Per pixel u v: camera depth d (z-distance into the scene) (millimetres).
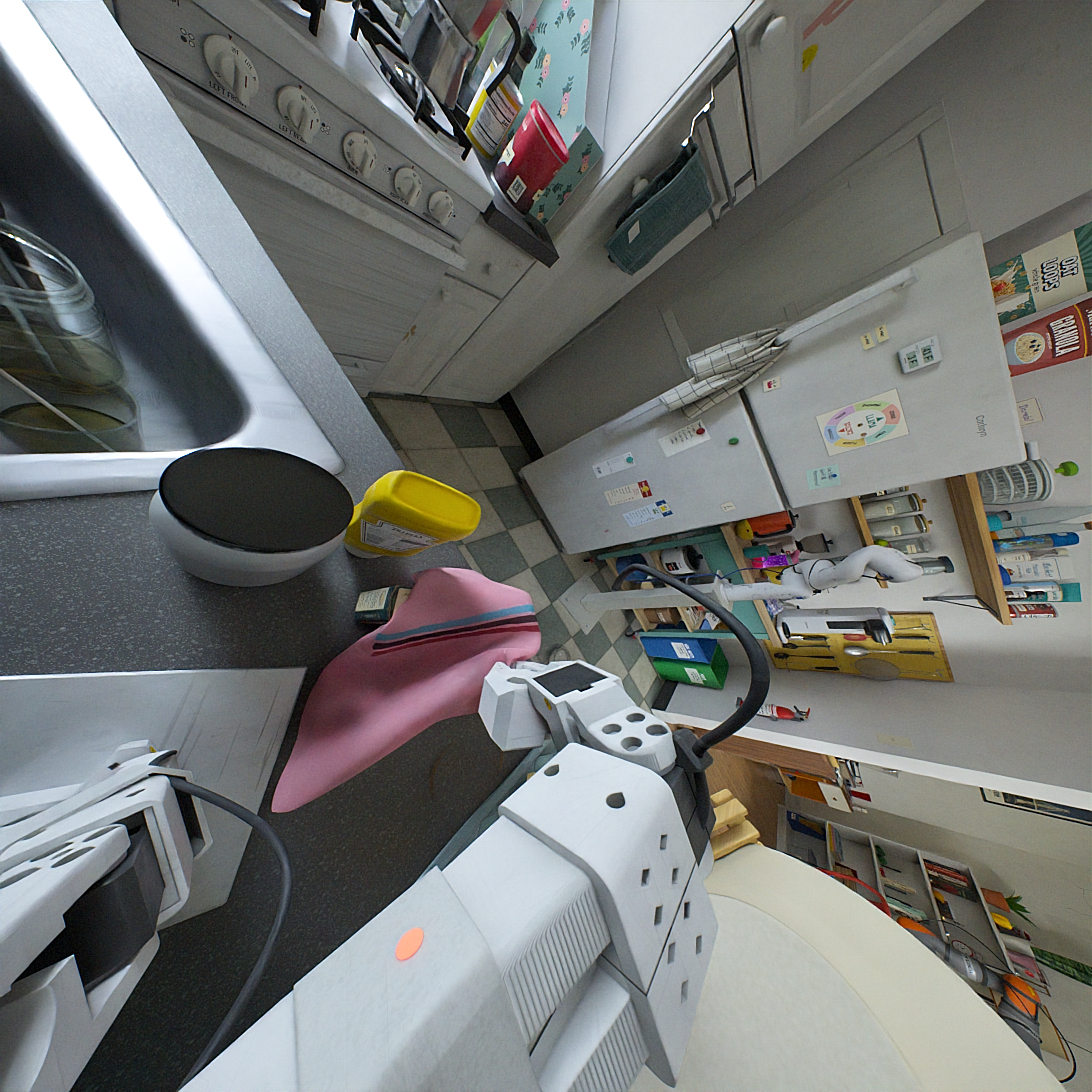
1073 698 1409
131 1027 157
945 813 3015
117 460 200
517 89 608
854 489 991
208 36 369
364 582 286
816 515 1644
